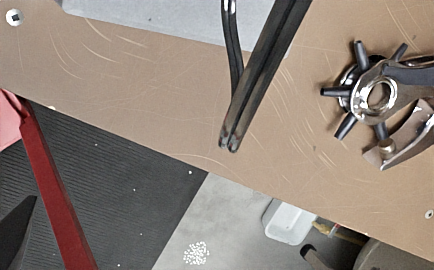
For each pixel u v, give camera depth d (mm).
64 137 1230
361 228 364
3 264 94
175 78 272
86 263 676
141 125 274
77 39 246
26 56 240
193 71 274
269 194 323
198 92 279
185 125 284
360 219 361
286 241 1543
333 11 291
